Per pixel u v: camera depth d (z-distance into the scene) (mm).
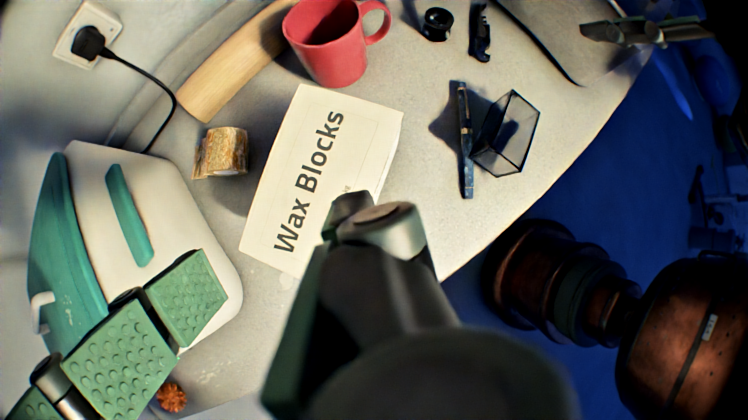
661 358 156
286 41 300
